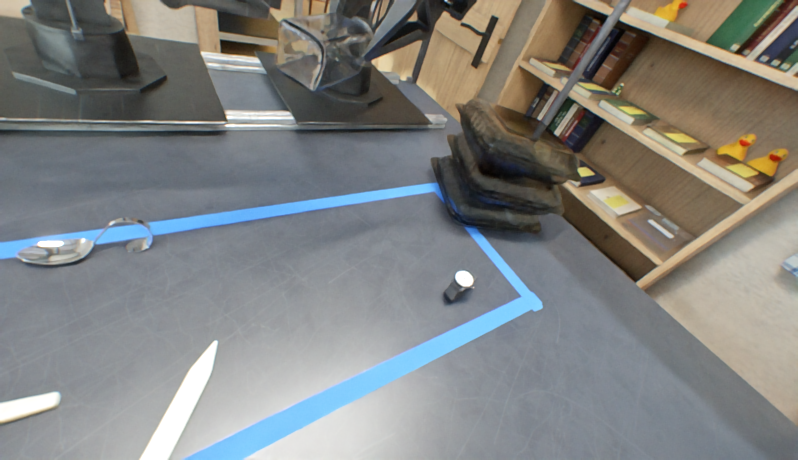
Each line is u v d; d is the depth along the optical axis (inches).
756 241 46.43
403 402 15.38
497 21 50.62
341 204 23.89
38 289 14.37
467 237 25.48
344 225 22.47
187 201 19.97
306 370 15.11
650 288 57.80
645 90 53.23
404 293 19.89
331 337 16.58
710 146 43.90
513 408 16.77
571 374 19.30
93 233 16.81
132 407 12.45
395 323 18.24
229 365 14.32
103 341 13.66
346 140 30.38
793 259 41.91
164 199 19.58
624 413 18.53
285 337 15.89
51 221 16.67
